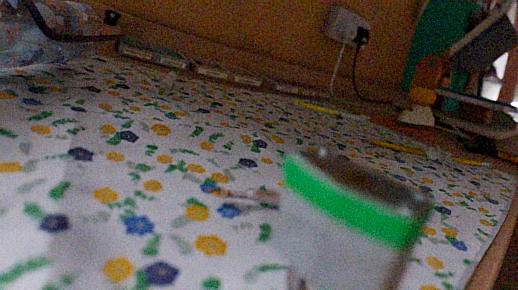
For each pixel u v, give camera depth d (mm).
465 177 265
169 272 54
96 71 178
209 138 165
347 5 767
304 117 349
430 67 819
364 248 51
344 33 689
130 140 116
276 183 147
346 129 357
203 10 456
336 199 56
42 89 104
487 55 789
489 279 95
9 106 73
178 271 56
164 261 57
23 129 69
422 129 517
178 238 70
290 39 628
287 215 63
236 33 517
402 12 999
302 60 664
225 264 69
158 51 361
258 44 561
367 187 62
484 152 436
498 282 986
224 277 62
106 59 223
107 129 111
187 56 391
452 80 1528
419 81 826
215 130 176
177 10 416
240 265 71
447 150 393
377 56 912
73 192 57
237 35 519
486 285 90
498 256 117
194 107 221
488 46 738
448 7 1334
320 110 415
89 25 157
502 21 654
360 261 50
